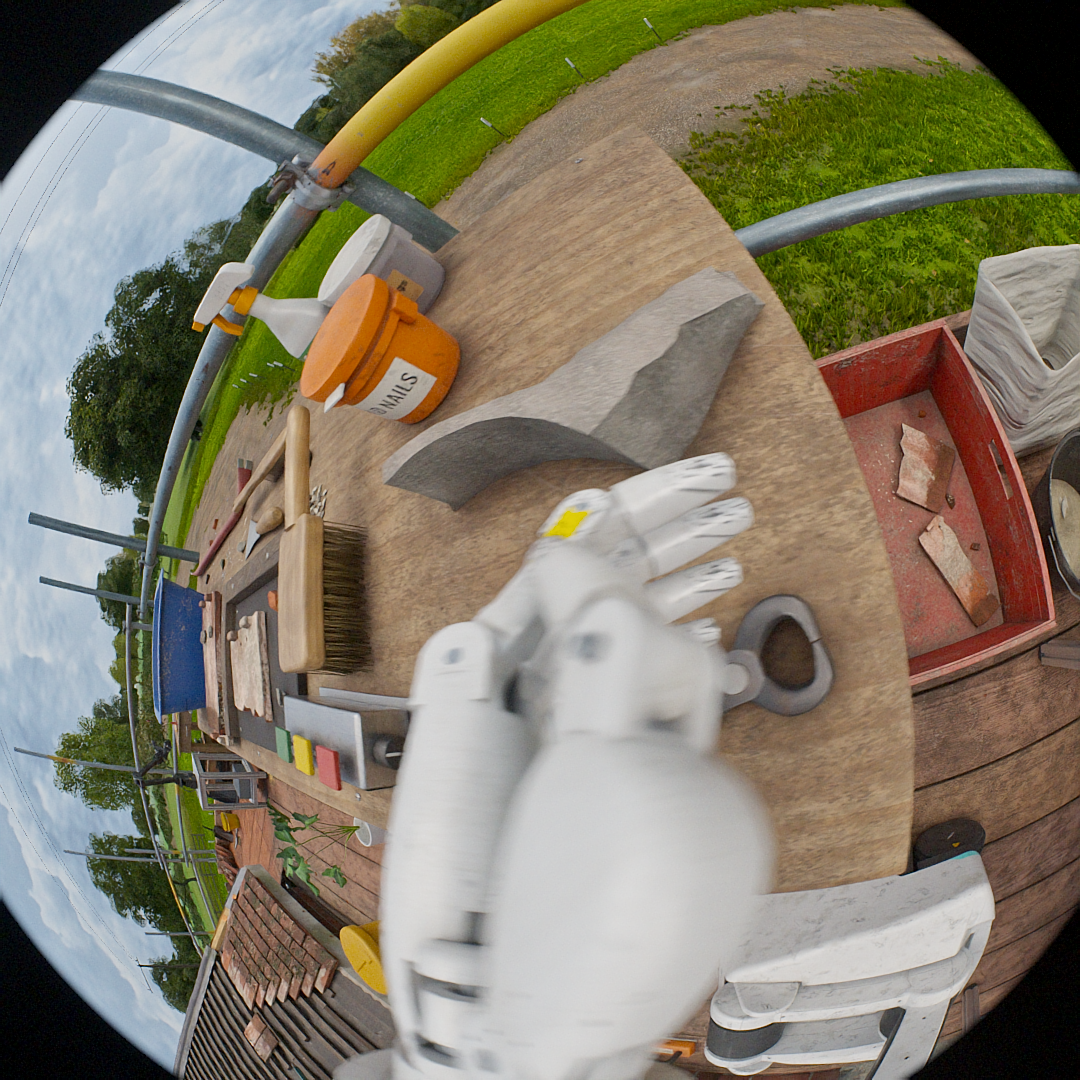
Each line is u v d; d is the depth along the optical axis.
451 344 0.331
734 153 3.762
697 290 0.189
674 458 0.209
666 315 0.182
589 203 0.290
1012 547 0.454
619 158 0.281
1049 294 0.275
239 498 0.623
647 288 0.240
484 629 0.091
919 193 0.272
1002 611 0.525
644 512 0.100
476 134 9.020
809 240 3.109
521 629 0.087
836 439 0.163
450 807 0.060
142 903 22.877
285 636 0.319
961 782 0.505
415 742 0.072
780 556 0.173
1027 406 0.353
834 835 0.127
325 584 0.332
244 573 0.543
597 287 0.266
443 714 0.073
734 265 0.205
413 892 0.051
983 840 0.340
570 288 0.281
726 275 0.204
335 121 29.543
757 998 0.342
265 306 0.366
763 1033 0.277
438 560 0.308
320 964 1.170
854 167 2.676
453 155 9.345
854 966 0.295
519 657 0.088
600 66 6.254
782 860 0.137
